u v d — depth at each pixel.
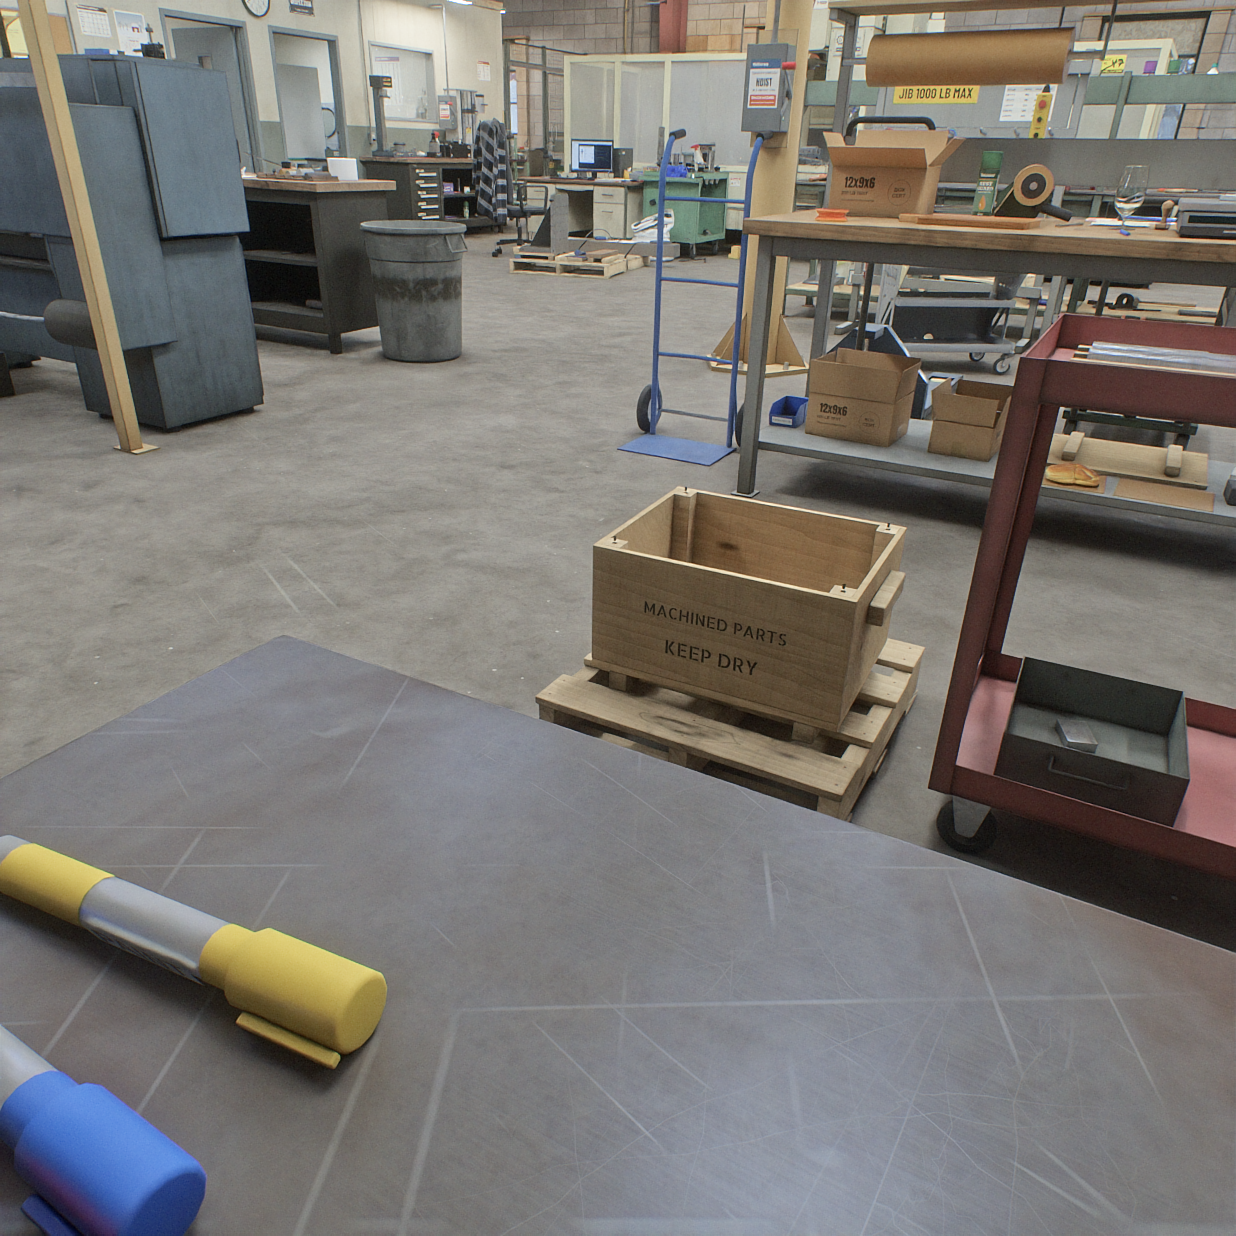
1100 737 1.737
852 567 1.962
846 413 3.280
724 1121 0.250
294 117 11.767
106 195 3.352
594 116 16.154
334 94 10.975
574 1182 0.235
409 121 11.958
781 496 3.346
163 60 3.482
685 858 0.342
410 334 5.134
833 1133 0.248
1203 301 8.152
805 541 1.987
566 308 7.112
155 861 0.335
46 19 3.017
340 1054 0.266
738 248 10.589
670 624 1.757
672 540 2.089
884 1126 0.251
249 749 0.397
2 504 3.079
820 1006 0.285
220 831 0.350
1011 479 1.338
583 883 0.329
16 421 3.953
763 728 1.964
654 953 0.302
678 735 1.738
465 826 0.355
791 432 3.398
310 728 0.412
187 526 2.949
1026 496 1.773
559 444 3.866
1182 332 1.556
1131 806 1.520
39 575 2.597
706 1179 0.236
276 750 0.397
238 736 0.405
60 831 0.348
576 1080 0.260
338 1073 0.261
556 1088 0.258
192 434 3.856
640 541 1.935
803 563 2.009
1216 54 11.949
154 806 0.362
